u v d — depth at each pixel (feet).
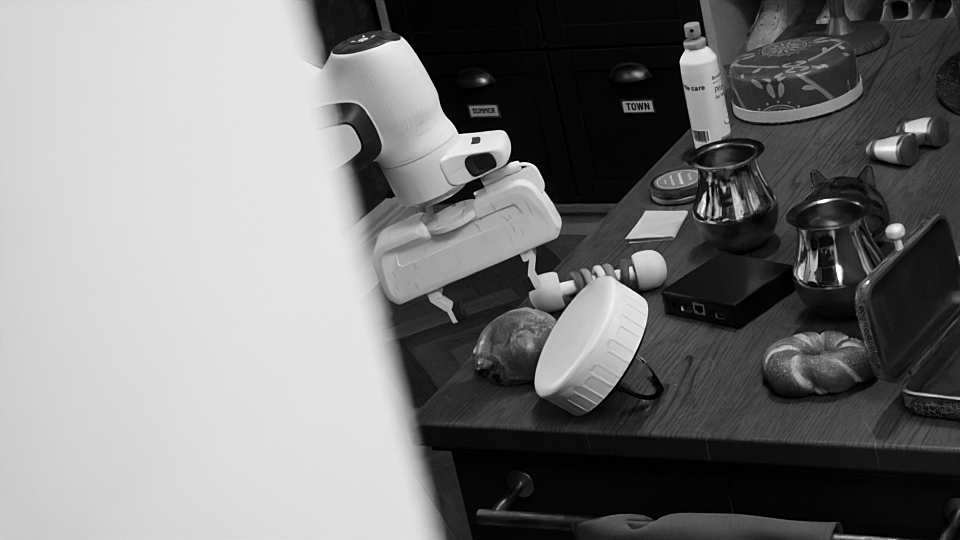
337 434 0.384
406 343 15.300
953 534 6.635
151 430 0.339
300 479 0.374
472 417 7.458
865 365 7.094
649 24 15.414
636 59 15.573
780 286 7.828
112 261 0.331
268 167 0.368
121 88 0.334
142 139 0.338
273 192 0.369
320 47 15.888
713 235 8.201
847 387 7.080
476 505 7.611
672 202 8.854
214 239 0.354
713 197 8.163
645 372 7.516
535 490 7.469
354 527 0.389
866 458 6.771
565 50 15.802
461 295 15.890
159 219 0.342
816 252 7.456
